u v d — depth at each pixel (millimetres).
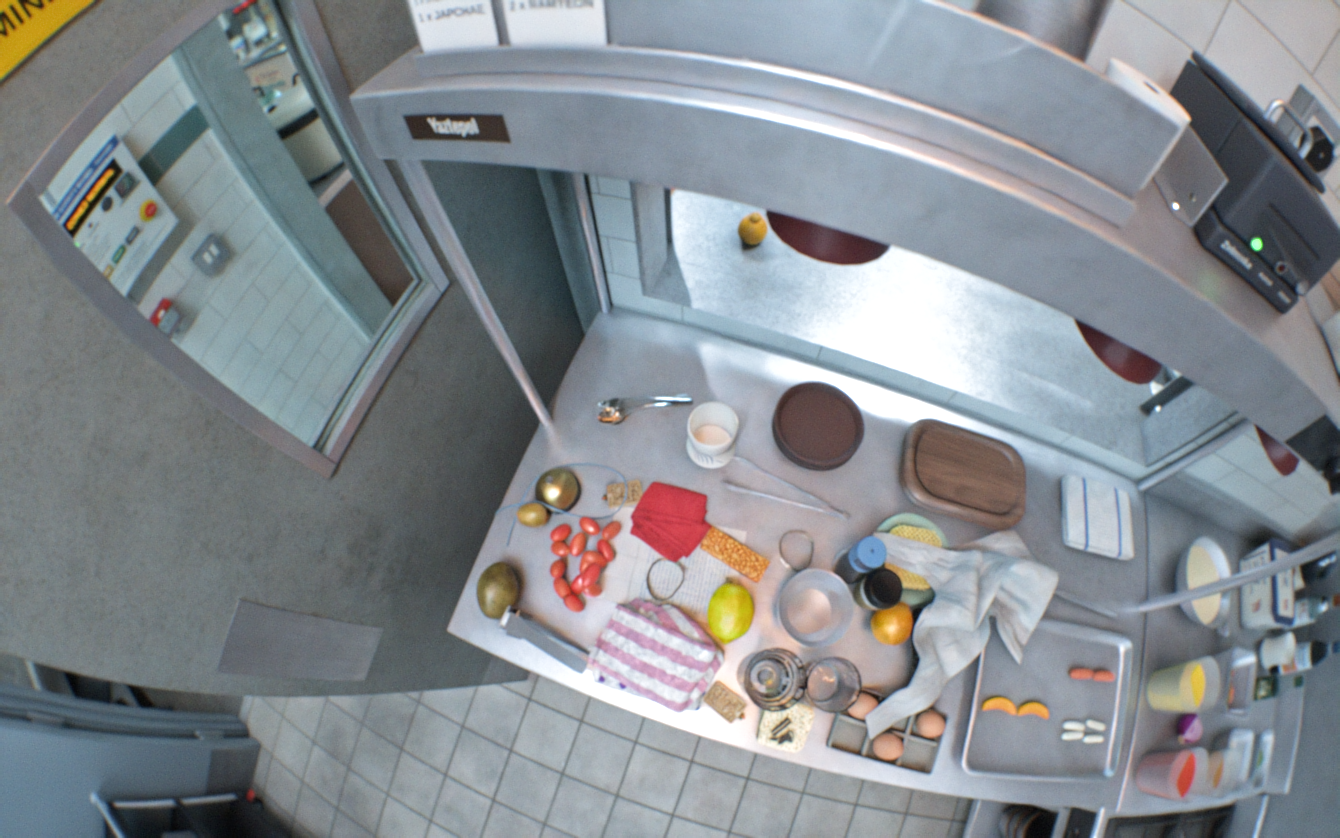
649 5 224
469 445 847
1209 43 195
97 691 974
